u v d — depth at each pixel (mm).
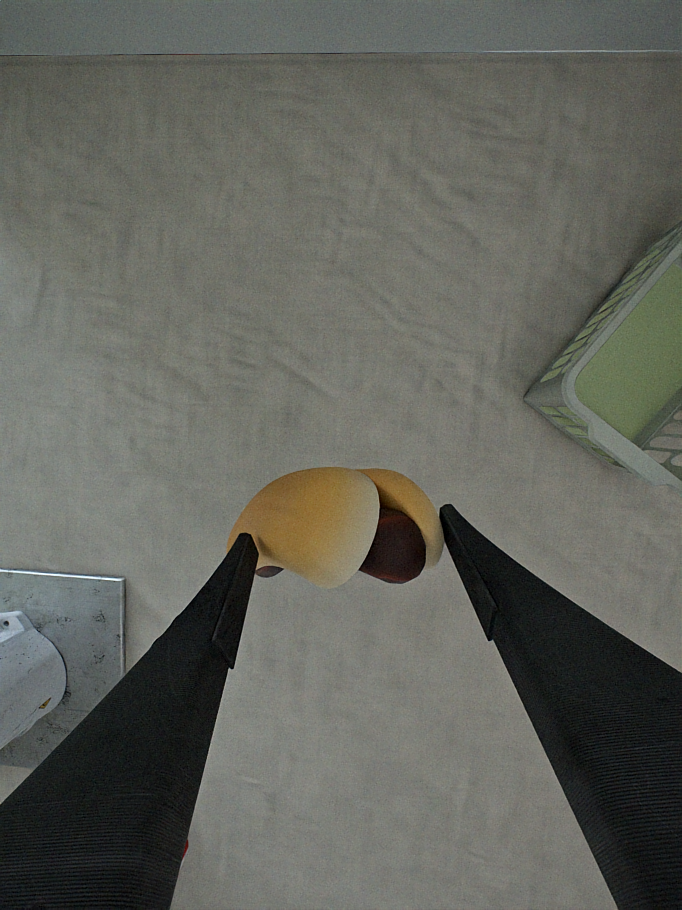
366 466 401
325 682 428
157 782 58
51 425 420
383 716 427
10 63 386
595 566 396
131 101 382
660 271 265
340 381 395
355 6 324
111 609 426
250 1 324
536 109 358
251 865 457
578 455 386
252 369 399
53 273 404
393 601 414
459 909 444
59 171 393
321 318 390
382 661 421
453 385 388
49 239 400
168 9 334
